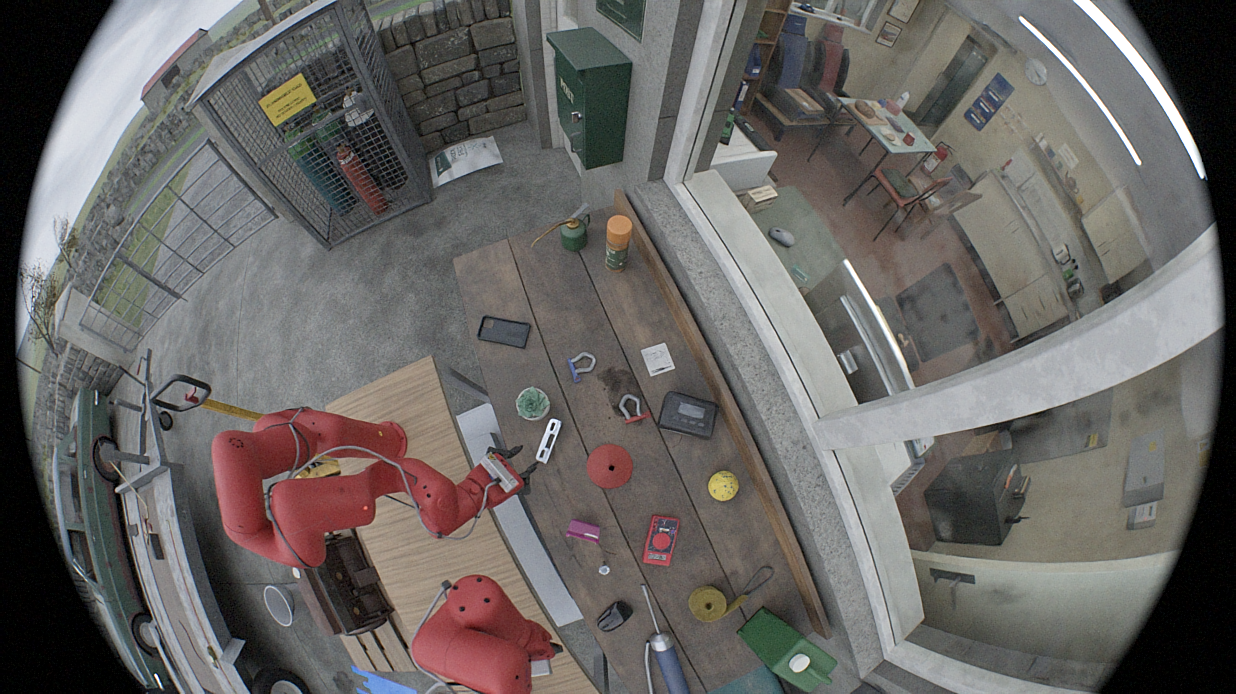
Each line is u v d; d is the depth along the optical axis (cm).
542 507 80.8
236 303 176.5
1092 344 11.1
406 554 69.0
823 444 65.2
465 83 196.9
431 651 22.3
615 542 78.6
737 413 85.0
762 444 82.8
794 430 70.2
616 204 112.5
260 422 40.8
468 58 178.9
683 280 95.8
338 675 90.6
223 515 21.4
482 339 94.8
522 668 23.3
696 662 65.2
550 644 39.0
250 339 168.0
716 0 41.8
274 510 25.9
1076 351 13.3
